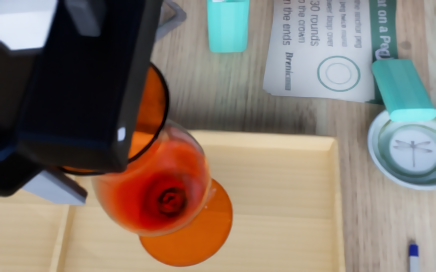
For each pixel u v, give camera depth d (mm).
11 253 489
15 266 484
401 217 547
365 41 637
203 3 670
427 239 537
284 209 499
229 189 509
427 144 571
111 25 181
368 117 596
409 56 628
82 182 516
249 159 522
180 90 617
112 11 183
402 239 537
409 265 522
